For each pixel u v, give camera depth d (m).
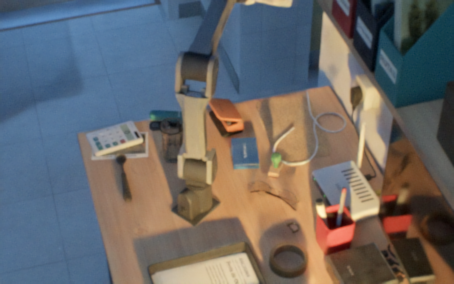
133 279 2.027
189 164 2.096
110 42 4.005
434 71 1.525
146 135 2.396
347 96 2.468
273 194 2.193
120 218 2.170
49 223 3.179
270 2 2.215
